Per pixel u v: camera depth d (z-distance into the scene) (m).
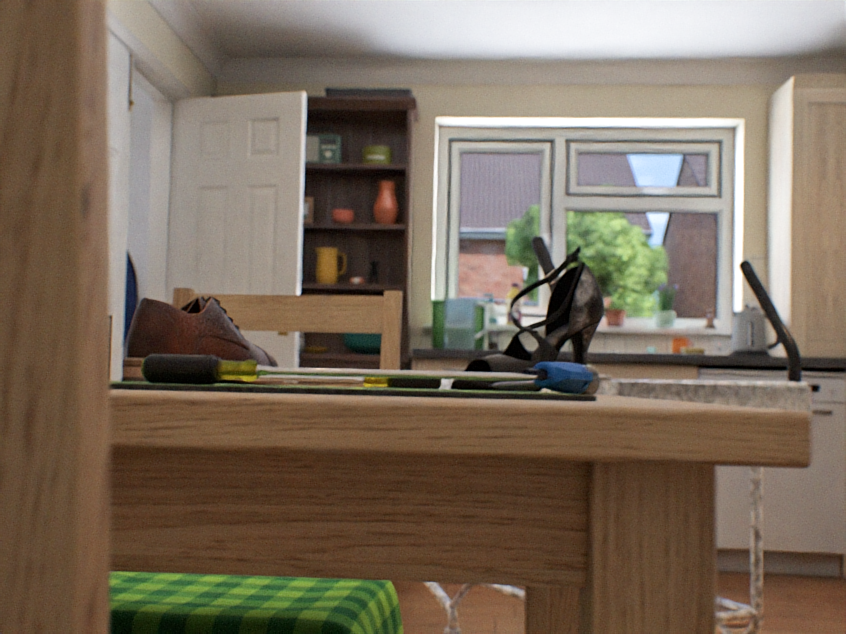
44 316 0.272
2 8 0.266
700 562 0.555
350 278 4.805
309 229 4.695
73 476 0.276
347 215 4.654
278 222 4.157
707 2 4.012
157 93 4.230
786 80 4.743
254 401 0.537
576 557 0.584
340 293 4.803
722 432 0.520
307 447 0.534
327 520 0.595
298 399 0.536
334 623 1.239
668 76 4.770
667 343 4.711
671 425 0.522
